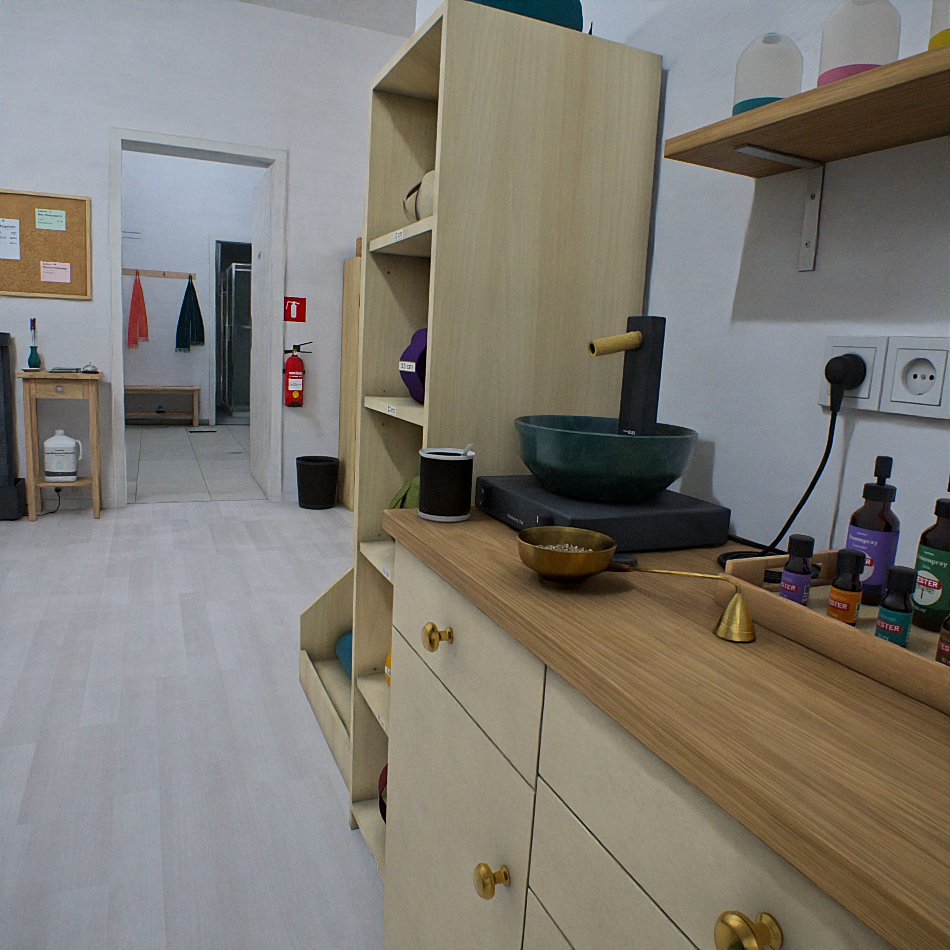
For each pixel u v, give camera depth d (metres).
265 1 3.978
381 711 1.328
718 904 0.436
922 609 0.621
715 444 1.034
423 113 1.312
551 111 1.031
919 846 0.343
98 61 3.759
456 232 1.006
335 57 4.256
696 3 1.036
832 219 0.841
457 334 1.035
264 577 3.135
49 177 3.771
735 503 1.001
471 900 0.793
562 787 0.608
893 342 0.764
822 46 0.709
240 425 8.474
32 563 3.113
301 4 4.003
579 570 0.687
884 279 0.782
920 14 0.725
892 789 0.392
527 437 0.908
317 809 1.588
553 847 0.623
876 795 0.386
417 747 0.947
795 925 0.381
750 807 0.392
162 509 4.230
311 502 4.439
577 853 0.587
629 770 0.520
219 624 2.590
